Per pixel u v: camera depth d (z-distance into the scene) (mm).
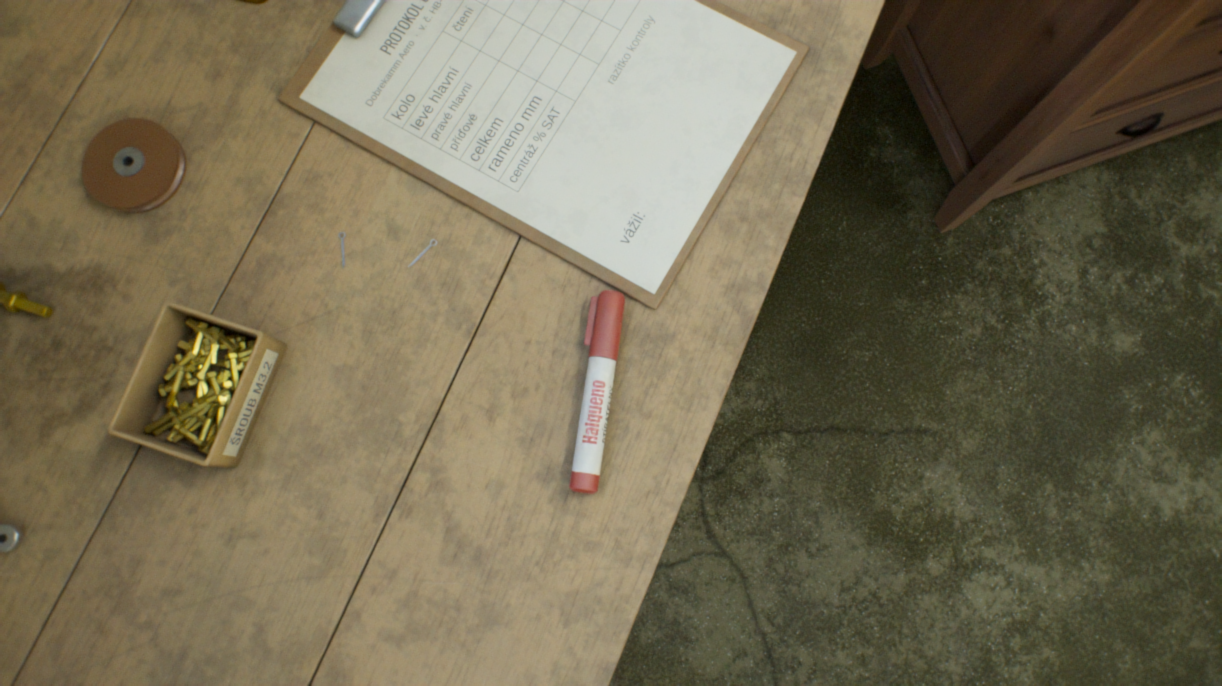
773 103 594
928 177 1537
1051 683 1354
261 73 611
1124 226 1512
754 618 1383
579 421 542
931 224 1518
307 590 534
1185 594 1379
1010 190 1403
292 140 599
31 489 551
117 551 541
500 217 580
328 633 529
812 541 1406
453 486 547
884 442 1439
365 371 563
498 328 568
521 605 531
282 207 588
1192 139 1544
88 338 571
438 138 592
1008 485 1420
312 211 587
